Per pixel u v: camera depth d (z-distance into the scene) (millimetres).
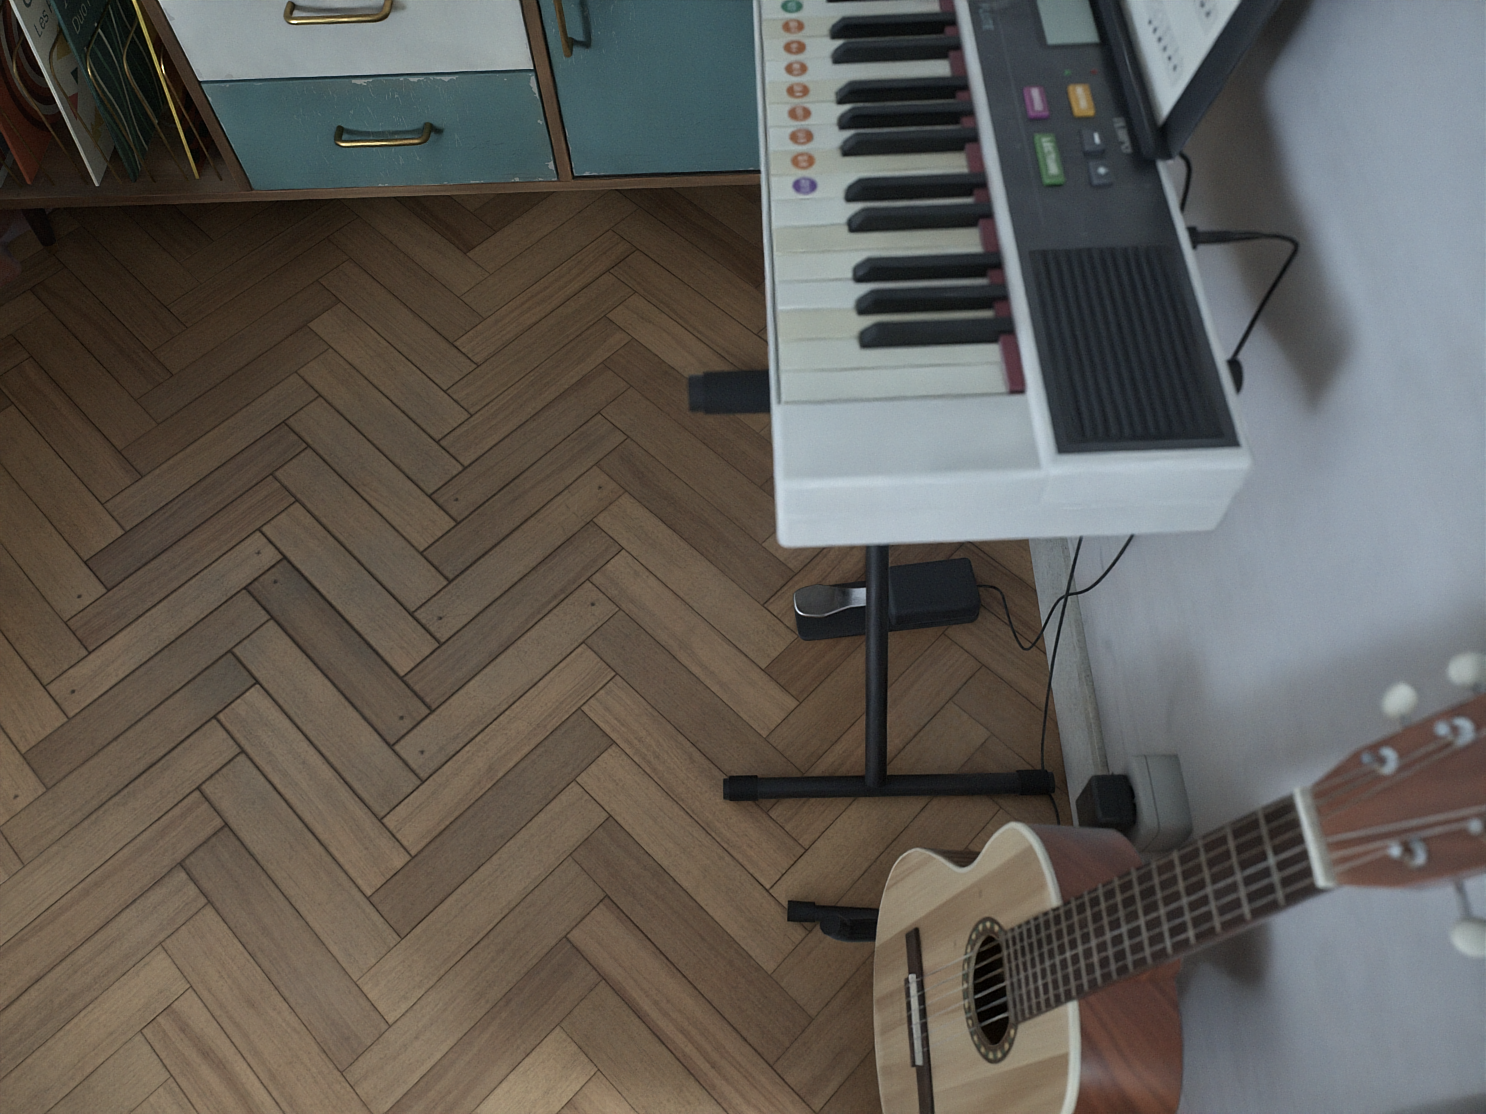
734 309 1756
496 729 1424
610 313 1760
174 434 1671
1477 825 472
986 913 903
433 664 1471
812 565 1526
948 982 959
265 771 1406
